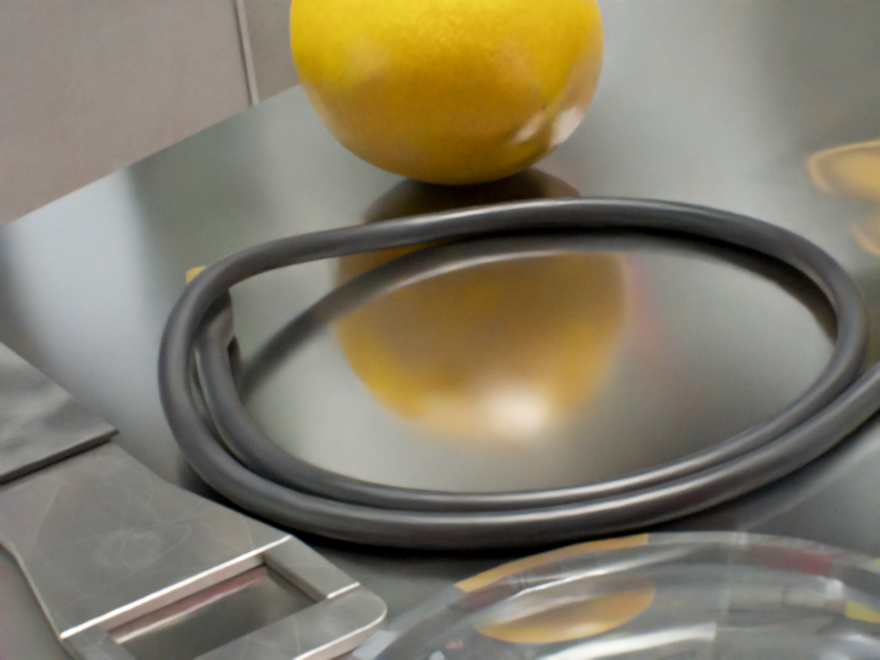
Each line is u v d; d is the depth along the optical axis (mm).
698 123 493
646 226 443
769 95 504
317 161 500
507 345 405
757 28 546
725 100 504
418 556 344
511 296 424
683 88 514
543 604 327
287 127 522
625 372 390
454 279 434
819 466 353
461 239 451
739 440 352
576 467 362
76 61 1997
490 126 447
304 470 360
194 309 403
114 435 385
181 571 343
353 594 331
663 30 553
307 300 433
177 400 381
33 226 486
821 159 466
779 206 447
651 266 428
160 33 2065
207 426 391
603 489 344
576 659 314
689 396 380
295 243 432
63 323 437
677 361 392
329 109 460
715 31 548
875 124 481
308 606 334
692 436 367
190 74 2104
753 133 484
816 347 390
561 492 345
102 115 2032
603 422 375
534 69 444
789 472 350
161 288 447
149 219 481
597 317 411
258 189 489
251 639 323
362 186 483
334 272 444
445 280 434
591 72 458
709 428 369
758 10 558
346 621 325
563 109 452
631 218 443
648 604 324
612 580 331
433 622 326
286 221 470
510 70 443
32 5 1947
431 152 452
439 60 441
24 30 1946
